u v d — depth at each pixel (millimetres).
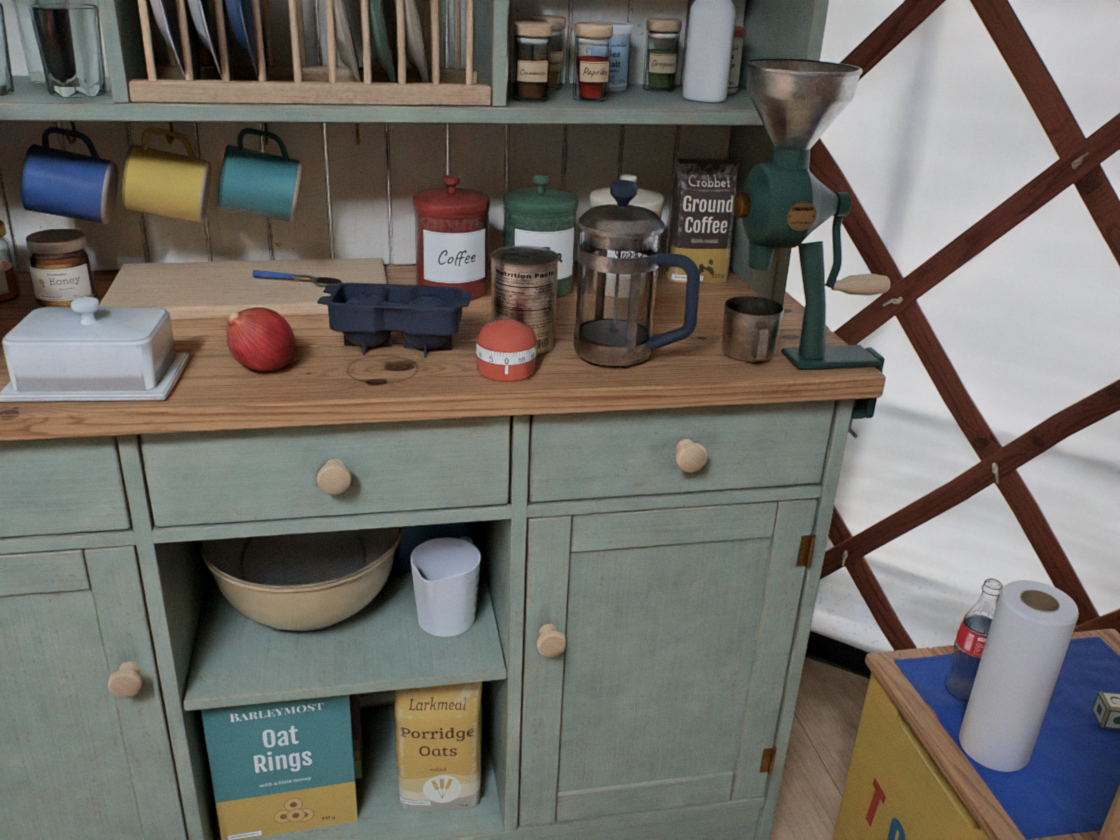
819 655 2016
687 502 1233
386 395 1065
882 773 1370
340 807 1417
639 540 1245
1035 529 1633
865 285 1190
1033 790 1161
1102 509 1599
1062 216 1478
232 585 1257
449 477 1152
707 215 1409
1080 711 1285
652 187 1494
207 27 1095
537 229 1314
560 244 1332
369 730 1601
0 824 1263
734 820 1531
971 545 1739
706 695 1398
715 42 1249
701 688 1390
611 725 1389
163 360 1060
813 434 1223
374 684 1270
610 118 1217
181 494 1097
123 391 1026
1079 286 1501
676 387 1121
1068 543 1651
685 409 1172
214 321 1241
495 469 1159
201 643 1324
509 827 1428
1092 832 1109
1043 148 1465
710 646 1358
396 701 1383
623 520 1227
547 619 1273
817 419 1214
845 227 1608
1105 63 1385
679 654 1354
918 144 1547
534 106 1203
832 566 1843
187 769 1269
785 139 1081
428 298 1154
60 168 1196
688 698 1394
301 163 1273
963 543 1745
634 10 1375
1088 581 1652
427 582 1293
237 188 1235
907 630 1855
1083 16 1375
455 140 1408
